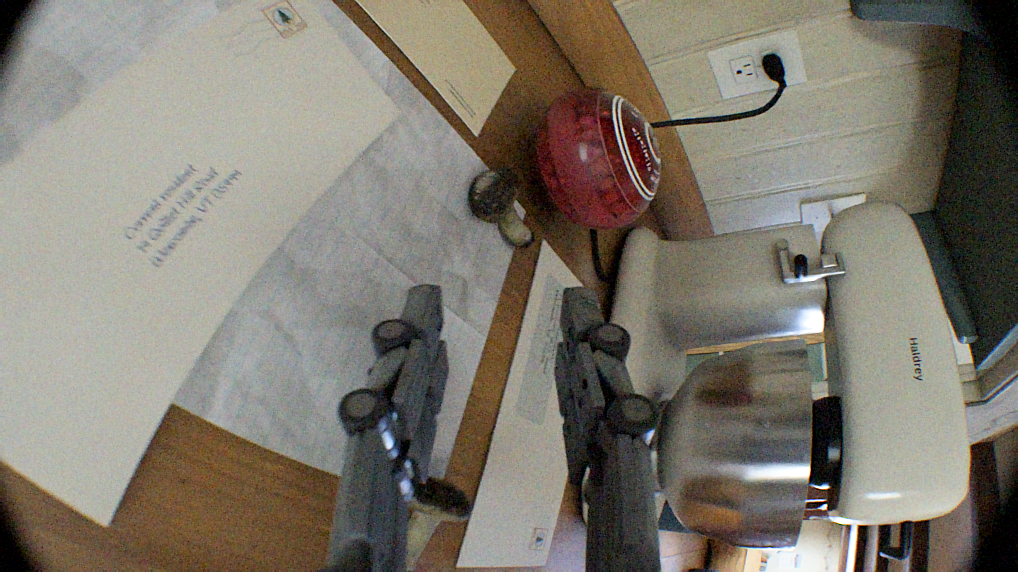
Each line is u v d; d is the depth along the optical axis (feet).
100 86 0.278
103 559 0.223
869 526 9.967
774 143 1.394
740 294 1.168
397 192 0.671
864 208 0.973
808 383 0.771
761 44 1.049
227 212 0.429
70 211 0.259
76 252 0.266
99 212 0.290
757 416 0.808
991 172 0.654
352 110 0.599
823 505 5.401
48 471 0.201
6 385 0.182
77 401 0.248
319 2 0.549
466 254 0.792
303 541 0.443
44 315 0.229
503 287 0.877
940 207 1.111
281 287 0.490
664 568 11.088
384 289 0.629
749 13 0.983
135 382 0.310
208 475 0.365
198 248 0.395
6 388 0.181
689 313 1.296
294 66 0.512
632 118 0.837
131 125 0.317
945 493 0.457
